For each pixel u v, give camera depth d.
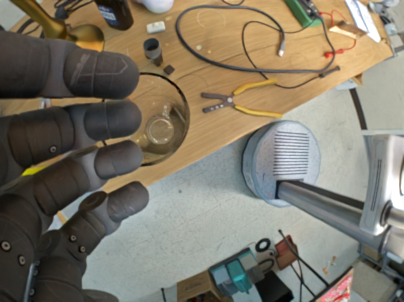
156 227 1.200
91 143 0.065
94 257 1.145
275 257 1.347
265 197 1.014
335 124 1.365
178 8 0.273
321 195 0.674
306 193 0.750
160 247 1.214
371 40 0.357
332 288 0.557
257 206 1.294
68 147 0.055
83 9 0.243
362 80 1.050
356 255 1.623
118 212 0.080
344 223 0.474
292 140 1.015
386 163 0.290
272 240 1.343
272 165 1.005
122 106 0.067
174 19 0.274
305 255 1.427
